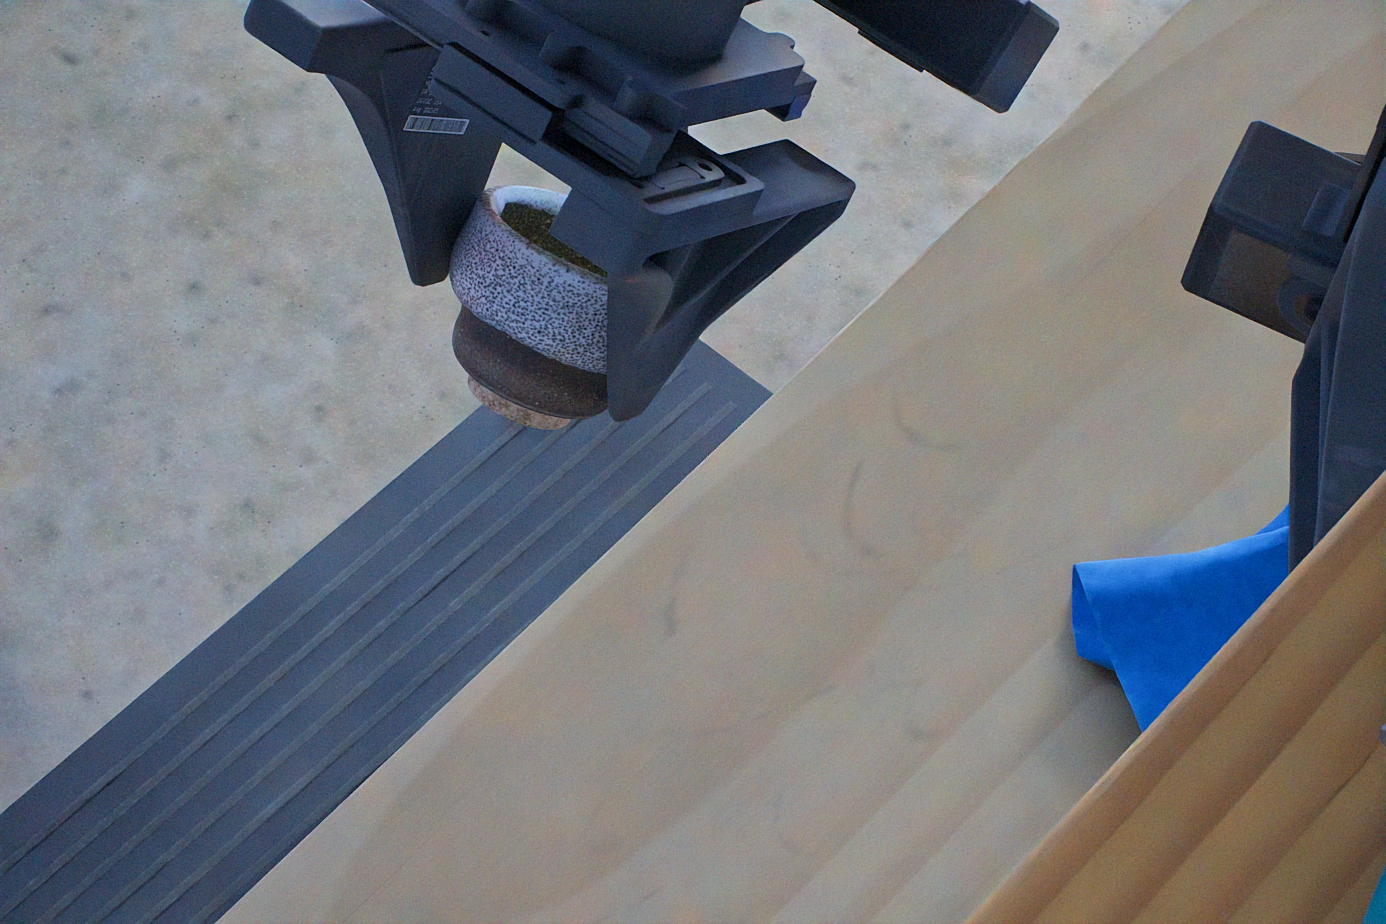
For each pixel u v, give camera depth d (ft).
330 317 7.119
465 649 6.705
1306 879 1.187
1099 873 1.188
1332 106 4.000
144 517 6.870
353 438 6.967
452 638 6.718
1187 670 3.572
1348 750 1.213
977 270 3.879
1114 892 1.184
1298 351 3.823
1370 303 2.155
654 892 3.484
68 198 7.276
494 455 6.934
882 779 3.550
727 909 3.474
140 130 7.369
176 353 7.073
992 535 3.701
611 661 3.621
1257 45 4.047
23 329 7.103
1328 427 2.213
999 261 3.885
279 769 6.569
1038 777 3.551
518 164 7.321
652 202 2.678
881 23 2.982
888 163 7.324
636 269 2.668
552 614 3.650
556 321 2.995
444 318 7.118
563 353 3.009
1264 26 4.062
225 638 6.716
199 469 6.929
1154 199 3.930
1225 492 3.729
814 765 3.559
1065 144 3.970
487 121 2.689
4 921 6.402
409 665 6.687
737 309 7.130
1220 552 3.610
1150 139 3.975
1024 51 2.993
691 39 2.758
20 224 7.241
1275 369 3.811
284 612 6.747
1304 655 1.232
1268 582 3.598
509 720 3.585
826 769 3.556
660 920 3.468
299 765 6.574
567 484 6.899
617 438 6.955
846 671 3.615
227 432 6.974
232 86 7.430
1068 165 3.955
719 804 3.535
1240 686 1.226
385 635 6.721
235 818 6.515
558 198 3.132
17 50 7.482
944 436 3.765
